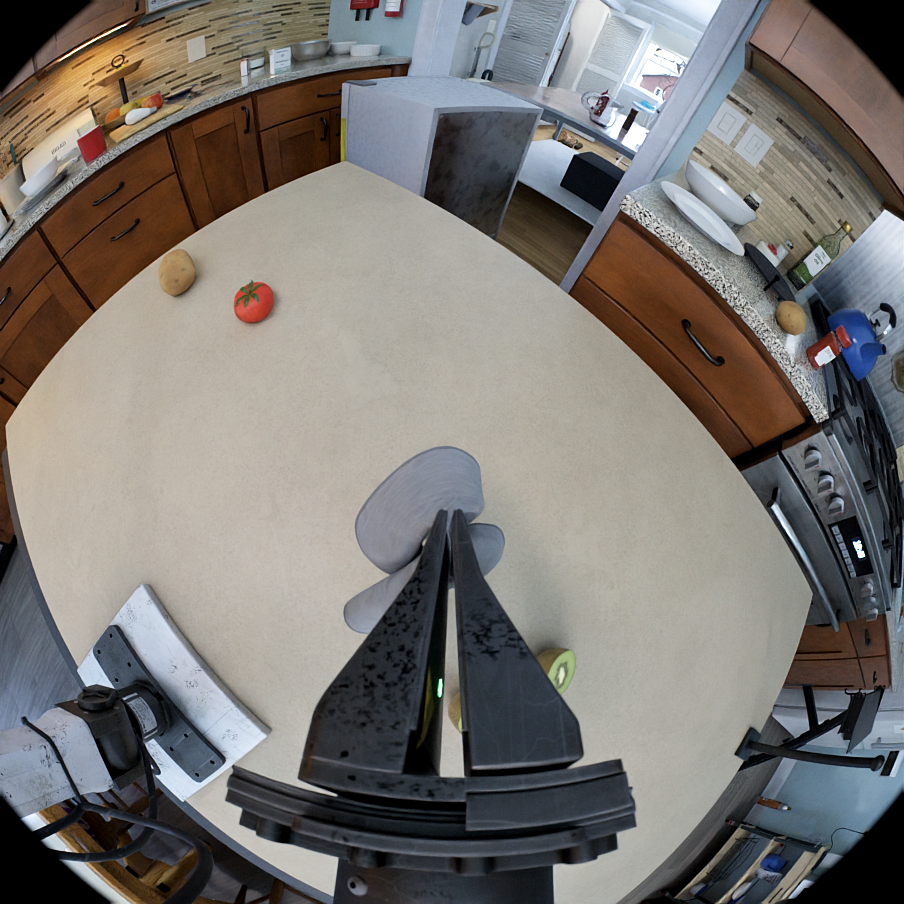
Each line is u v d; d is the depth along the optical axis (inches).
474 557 3.56
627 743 11.46
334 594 12.43
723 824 24.41
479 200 40.21
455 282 19.04
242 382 14.71
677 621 14.23
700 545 16.01
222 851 15.94
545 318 19.27
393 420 15.40
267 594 11.86
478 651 2.55
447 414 15.96
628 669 13.02
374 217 20.32
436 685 3.08
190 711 8.51
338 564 12.88
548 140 79.96
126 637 8.84
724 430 22.95
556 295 20.25
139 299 15.19
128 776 3.32
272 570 12.25
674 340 21.69
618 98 92.76
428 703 2.47
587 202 64.39
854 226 11.92
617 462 16.74
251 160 30.58
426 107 22.61
